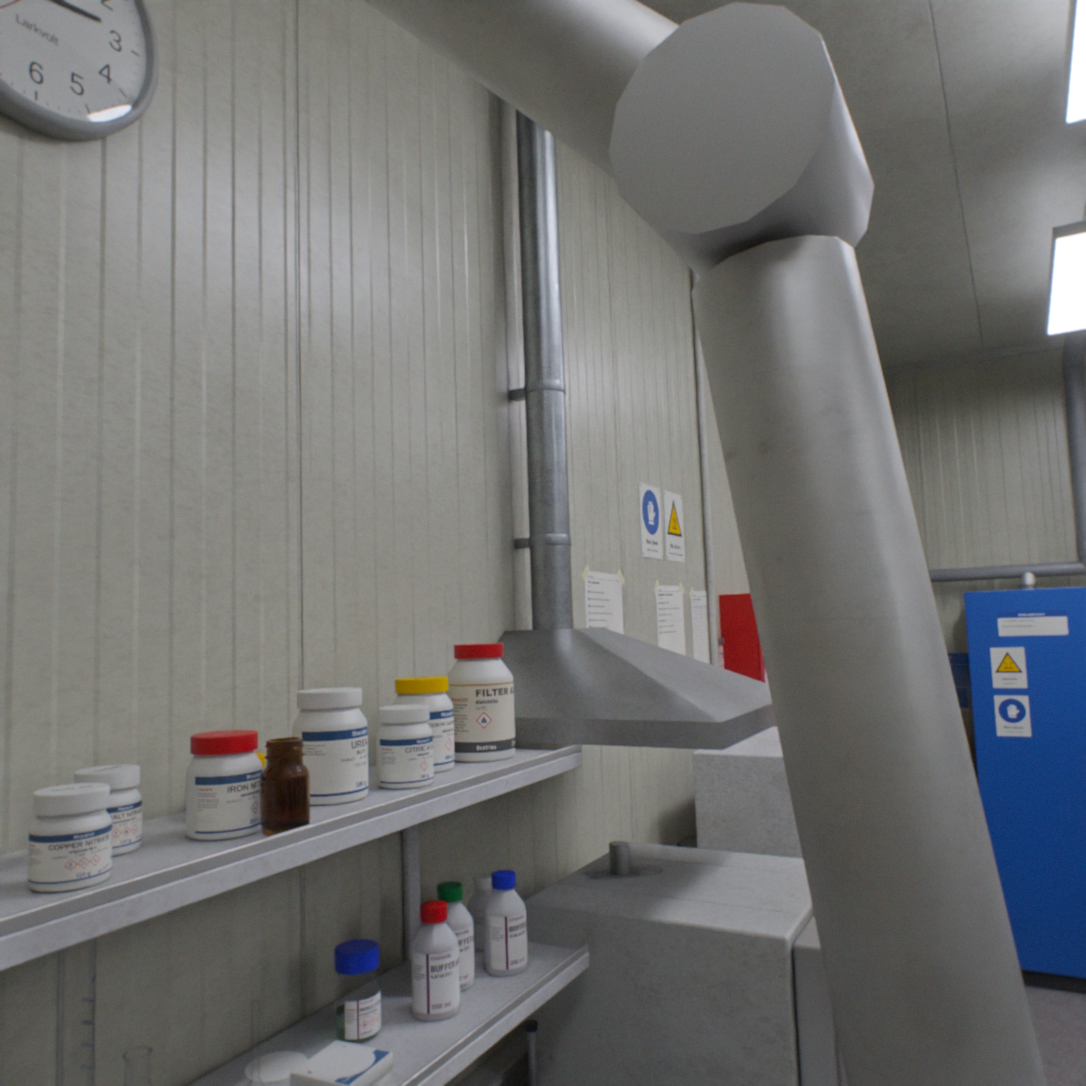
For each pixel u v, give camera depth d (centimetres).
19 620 85.9
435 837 142.1
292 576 118.5
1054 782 425.0
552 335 168.7
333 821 86.9
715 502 288.4
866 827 33.5
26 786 85.3
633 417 230.7
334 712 101.5
